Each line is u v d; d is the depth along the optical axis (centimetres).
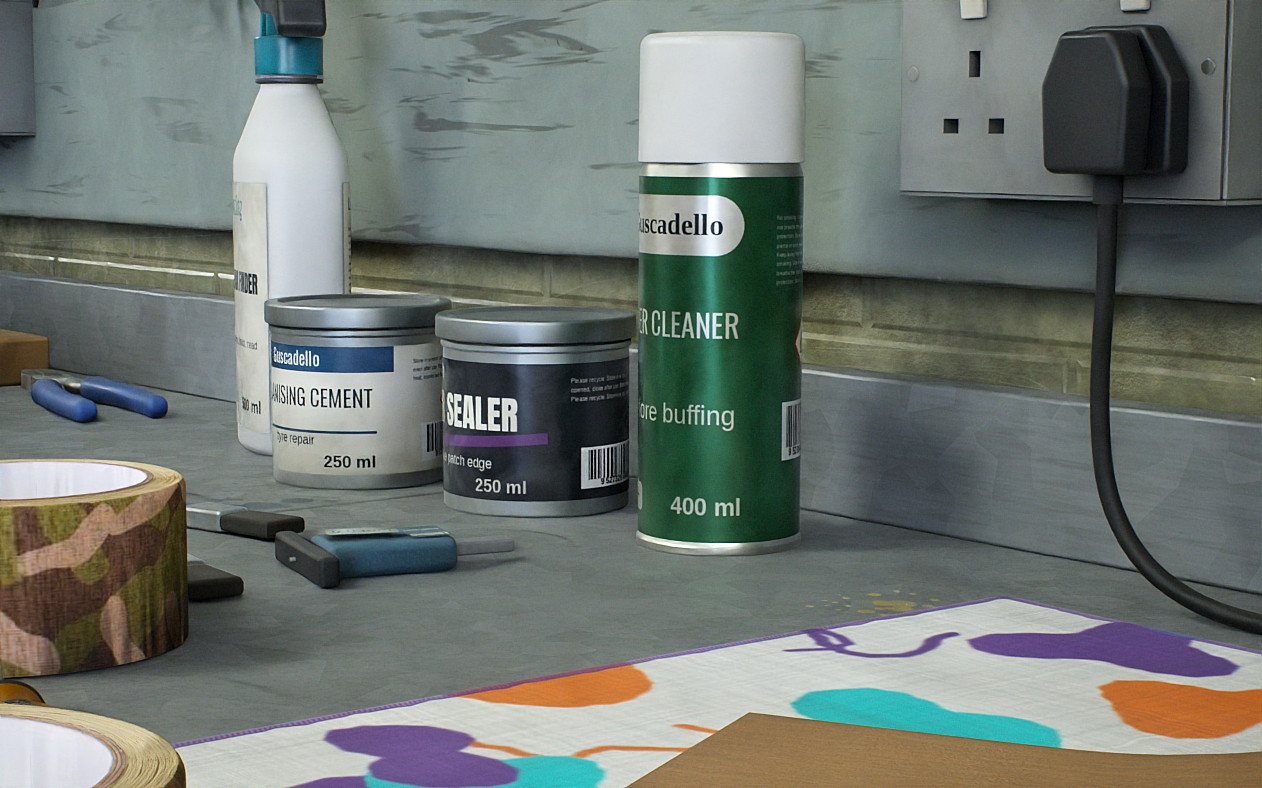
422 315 102.6
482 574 83.1
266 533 89.1
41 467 75.0
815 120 95.7
